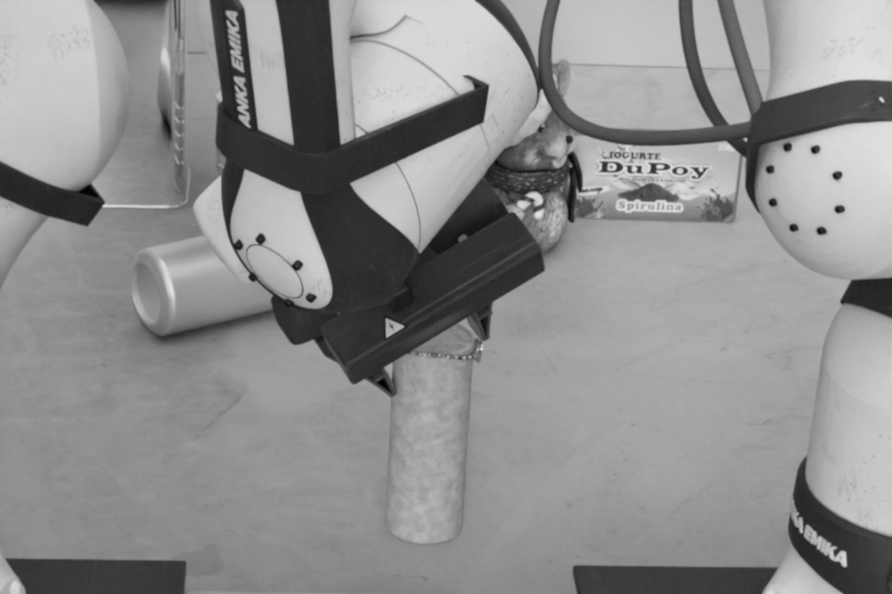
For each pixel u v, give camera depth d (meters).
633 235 1.788
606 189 1.804
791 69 0.937
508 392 1.512
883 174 0.893
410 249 1.005
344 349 1.125
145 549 1.295
